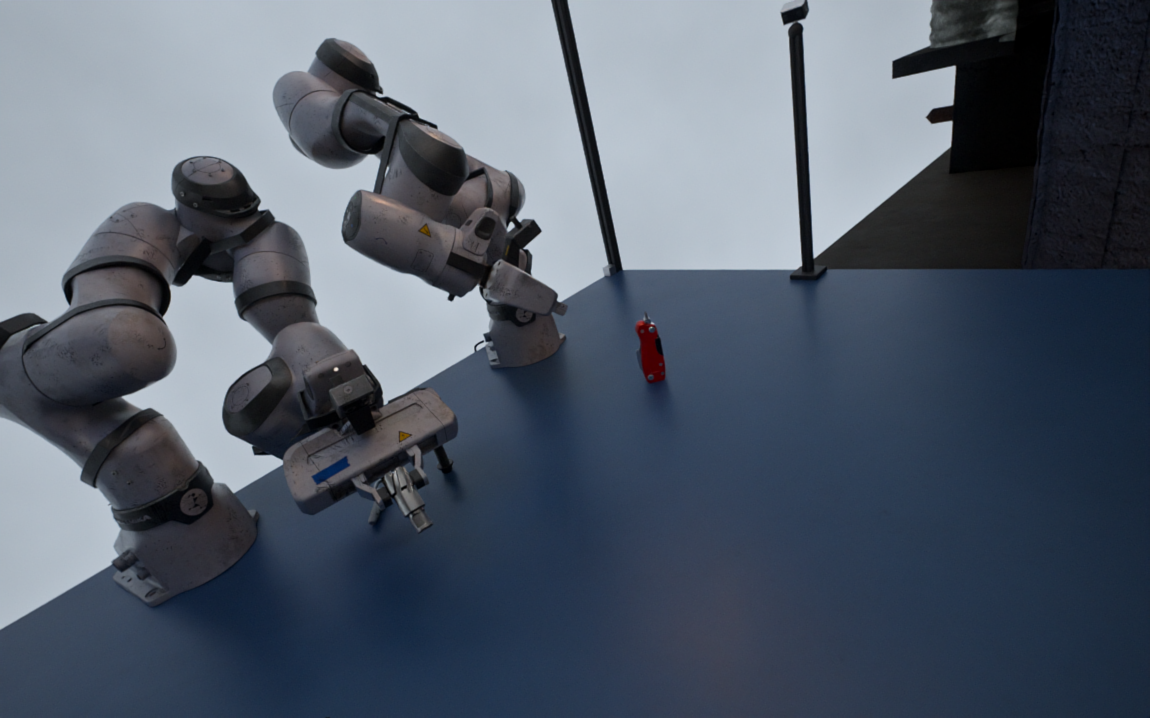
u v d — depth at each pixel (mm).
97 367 629
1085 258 1918
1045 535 506
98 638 720
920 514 563
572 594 585
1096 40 1703
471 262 727
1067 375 698
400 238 687
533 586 609
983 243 3279
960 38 2699
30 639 755
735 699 446
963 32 2666
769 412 791
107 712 603
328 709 535
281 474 1007
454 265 722
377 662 570
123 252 747
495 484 804
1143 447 567
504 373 1163
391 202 693
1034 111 4253
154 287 765
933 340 852
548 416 947
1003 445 619
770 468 684
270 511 899
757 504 634
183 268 855
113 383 646
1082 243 1920
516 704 490
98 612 771
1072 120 1839
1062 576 468
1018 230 3319
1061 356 736
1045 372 715
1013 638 433
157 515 726
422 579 664
